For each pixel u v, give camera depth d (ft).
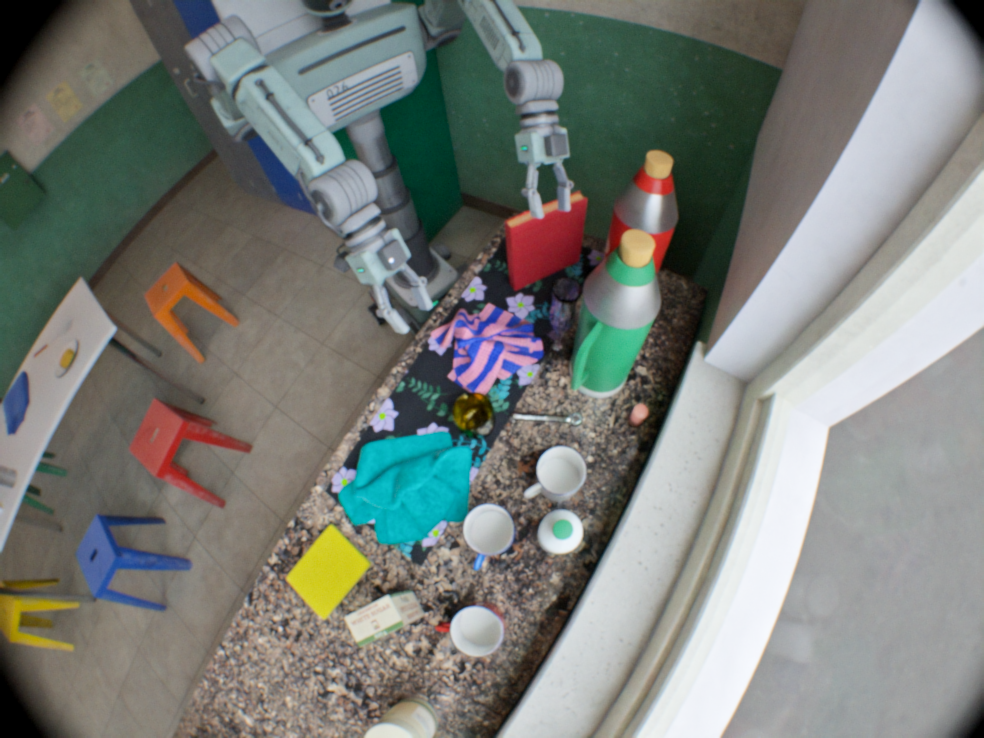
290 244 7.408
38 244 5.740
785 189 1.611
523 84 1.617
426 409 2.717
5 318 5.407
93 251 7.470
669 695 1.273
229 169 7.655
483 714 1.857
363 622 1.765
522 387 2.743
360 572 2.221
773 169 2.074
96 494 5.221
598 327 1.930
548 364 2.811
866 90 0.745
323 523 2.410
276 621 2.119
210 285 7.174
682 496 1.946
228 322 6.400
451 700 1.902
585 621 1.718
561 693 1.566
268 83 1.257
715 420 2.109
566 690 1.571
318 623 2.121
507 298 3.072
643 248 1.586
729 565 1.490
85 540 3.475
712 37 2.852
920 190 0.786
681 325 2.886
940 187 0.684
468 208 7.381
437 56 4.653
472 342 2.729
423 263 4.699
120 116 6.335
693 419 2.122
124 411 5.985
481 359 2.747
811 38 1.642
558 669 1.622
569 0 3.222
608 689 1.555
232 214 8.224
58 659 3.650
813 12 1.669
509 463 2.527
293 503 5.120
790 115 1.915
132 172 7.564
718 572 1.490
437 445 2.581
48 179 5.285
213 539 4.892
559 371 2.782
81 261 7.214
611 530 2.302
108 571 3.323
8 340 5.650
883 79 0.626
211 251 7.684
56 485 5.310
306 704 1.872
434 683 1.953
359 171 1.511
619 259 1.686
